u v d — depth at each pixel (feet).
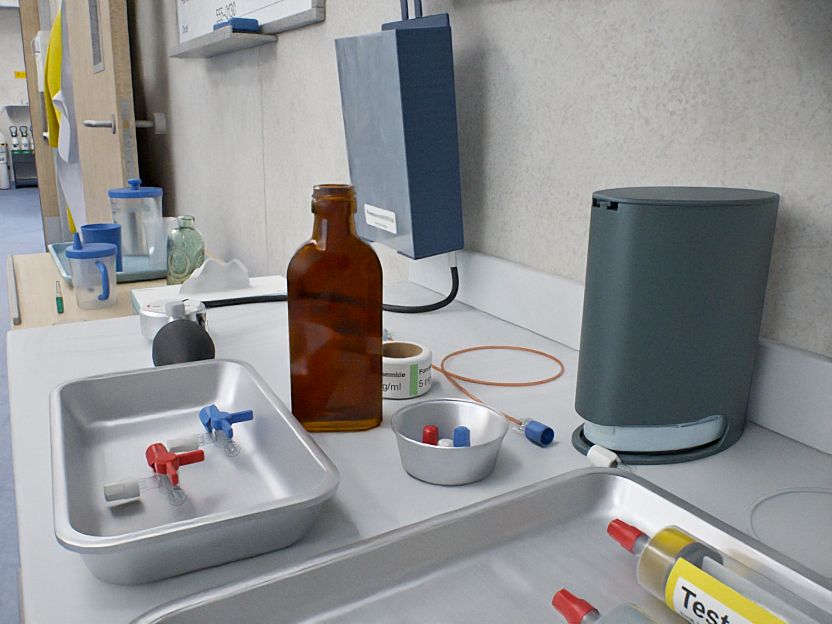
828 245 1.418
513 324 2.314
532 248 2.242
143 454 1.371
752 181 1.549
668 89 1.711
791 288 1.501
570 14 1.962
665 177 1.755
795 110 1.440
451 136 2.241
